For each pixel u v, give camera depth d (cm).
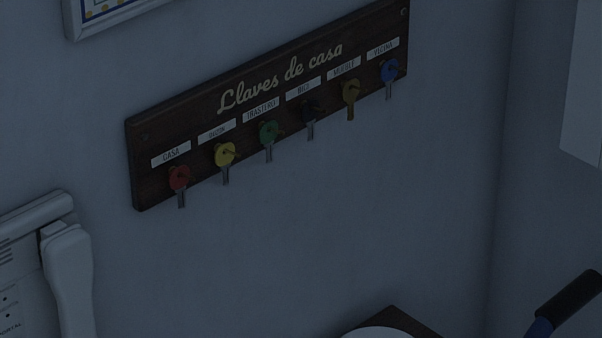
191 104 143.2
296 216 165.5
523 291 197.6
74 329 140.5
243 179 156.2
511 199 191.1
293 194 163.3
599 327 189.9
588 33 149.2
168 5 137.0
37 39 128.3
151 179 144.4
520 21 175.8
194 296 159.9
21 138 132.5
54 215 136.5
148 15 135.9
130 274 151.1
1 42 125.8
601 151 155.2
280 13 147.9
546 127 180.6
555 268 190.9
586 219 182.7
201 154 147.6
